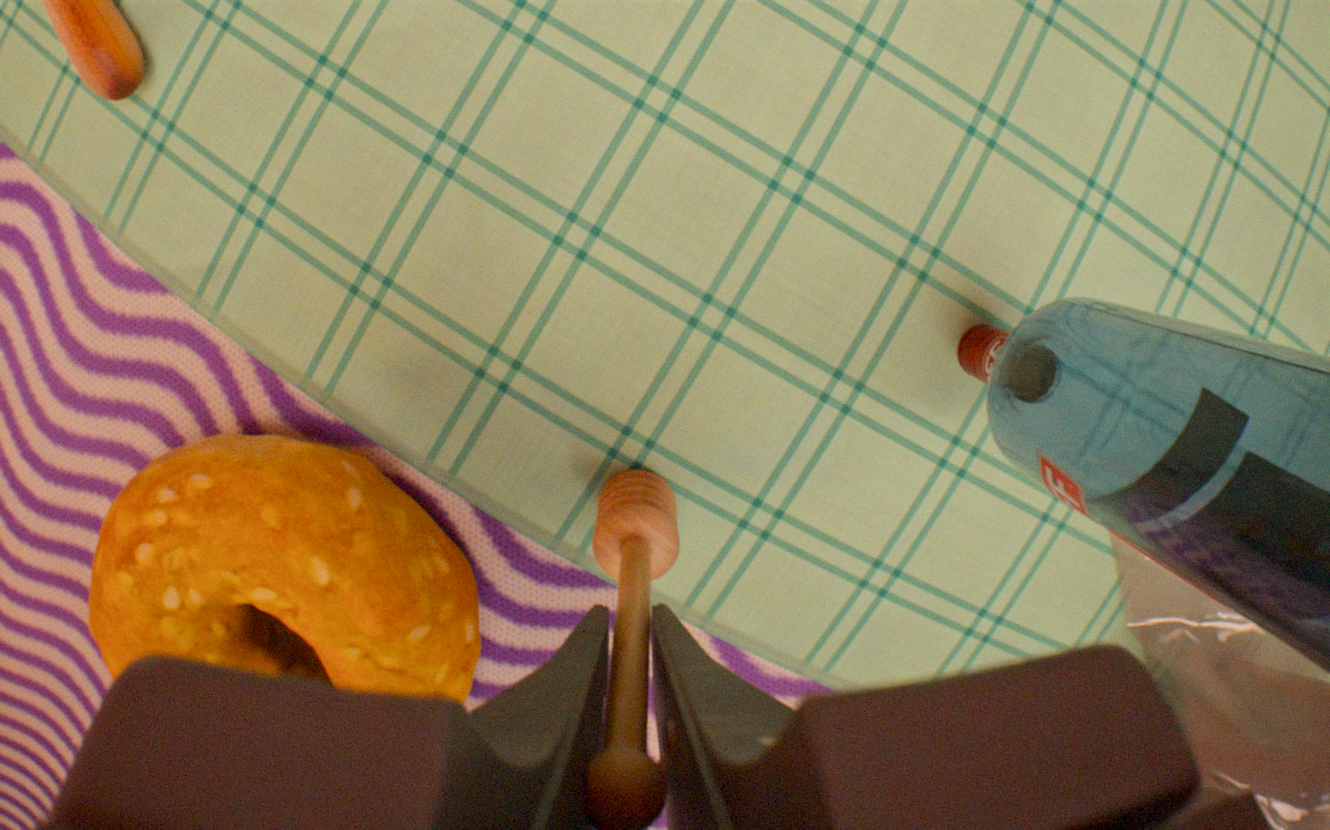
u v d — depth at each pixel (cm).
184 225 19.0
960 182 18.7
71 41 17.3
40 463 18.7
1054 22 19.0
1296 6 18.9
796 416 18.4
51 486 18.7
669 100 19.0
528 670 18.1
